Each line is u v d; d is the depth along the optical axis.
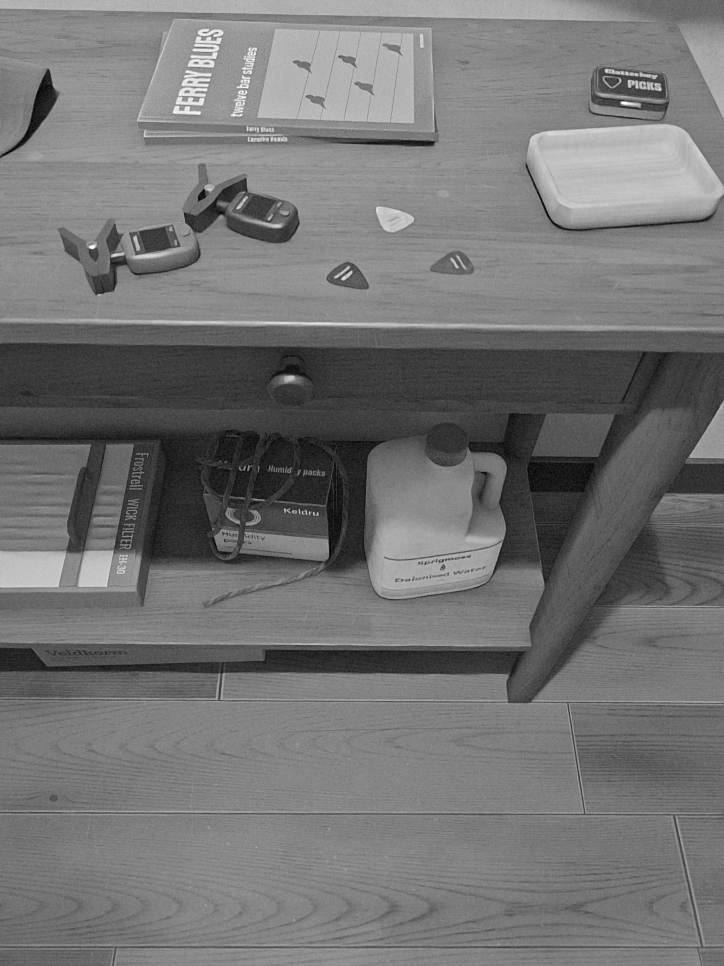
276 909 1.011
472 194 0.576
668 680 1.200
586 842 1.064
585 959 0.985
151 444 1.130
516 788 1.103
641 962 0.985
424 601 1.048
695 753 1.136
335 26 0.691
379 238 0.545
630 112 0.635
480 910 1.014
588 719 1.162
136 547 1.032
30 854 1.042
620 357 0.572
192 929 0.996
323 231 0.548
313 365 0.579
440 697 1.177
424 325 0.497
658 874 1.043
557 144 0.593
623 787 1.107
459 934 0.998
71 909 1.006
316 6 0.744
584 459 1.327
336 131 0.600
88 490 1.082
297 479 0.988
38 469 1.112
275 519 1.000
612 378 0.591
